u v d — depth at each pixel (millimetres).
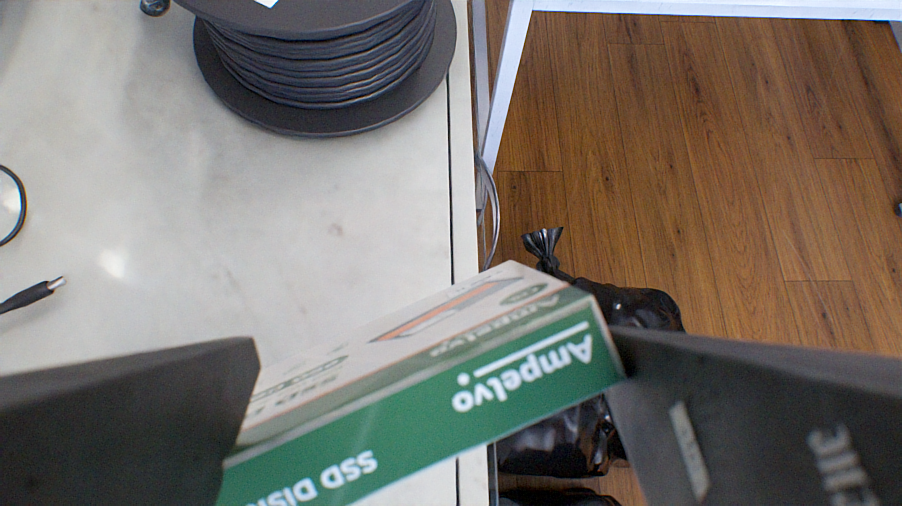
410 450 115
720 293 1440
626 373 119
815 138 1647
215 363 110
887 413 52
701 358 86
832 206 1560
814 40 1797
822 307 1441
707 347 89
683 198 1544
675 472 96
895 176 1610
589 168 1565
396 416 114
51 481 62
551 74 1686
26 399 58
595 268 1448
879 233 1534
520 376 115
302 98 388
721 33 1787
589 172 1560
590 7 836
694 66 1729
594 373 116
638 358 112
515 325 117
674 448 96
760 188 1570
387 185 401
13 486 57
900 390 51
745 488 75
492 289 168
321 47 339
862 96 1718
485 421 116
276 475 114
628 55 1731
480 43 1440
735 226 1519
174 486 91
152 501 84
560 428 960
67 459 65
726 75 1721
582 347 116
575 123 1622
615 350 117
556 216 1501
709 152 1608
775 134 1645
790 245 1505
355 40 343
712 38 1777
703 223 1517
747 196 1557
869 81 1742
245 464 113
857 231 1533
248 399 129
